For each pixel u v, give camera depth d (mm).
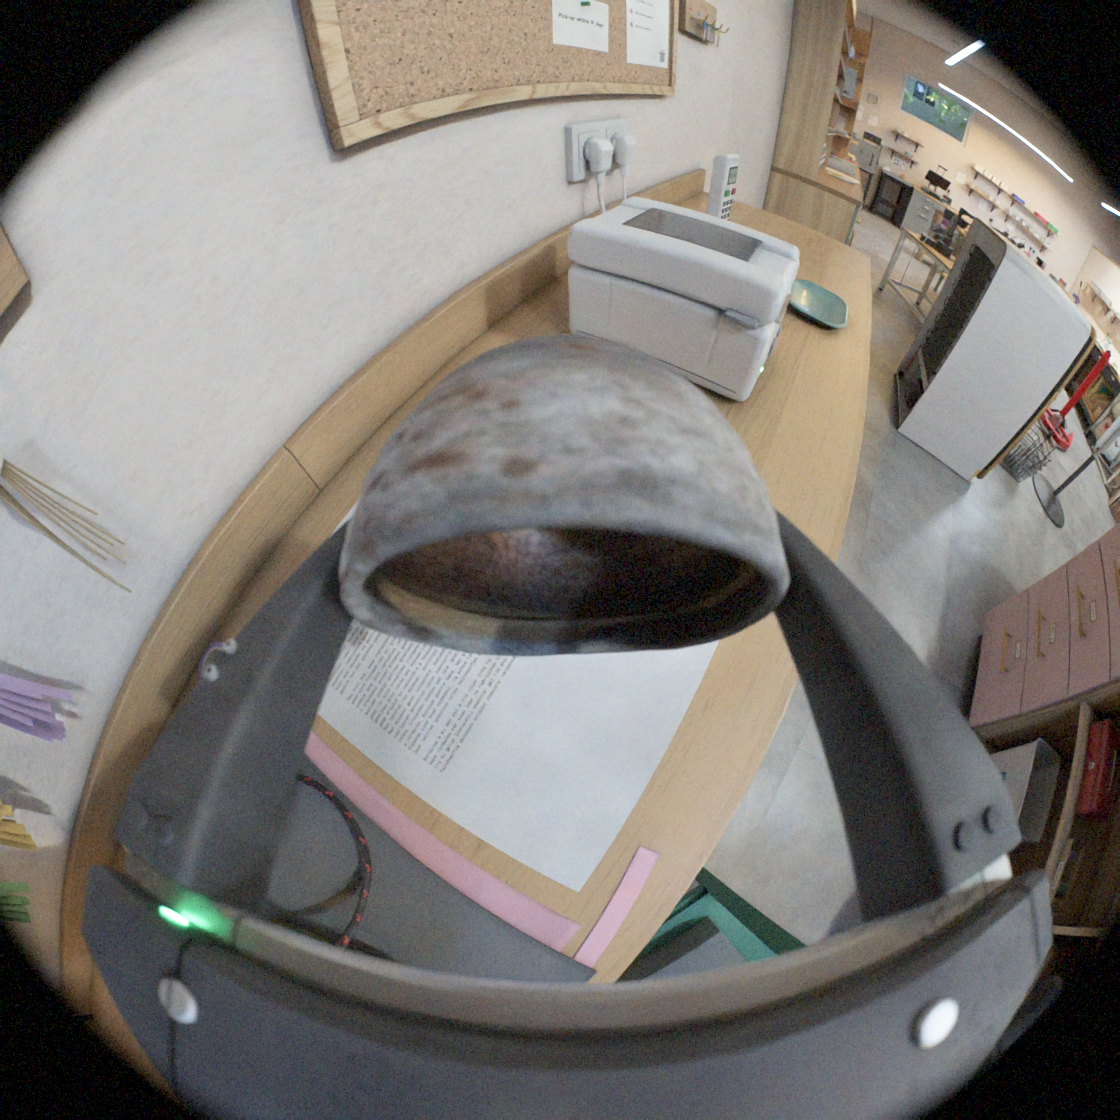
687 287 284
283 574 308
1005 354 844
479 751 250
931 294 2313
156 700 234
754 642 272
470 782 241
